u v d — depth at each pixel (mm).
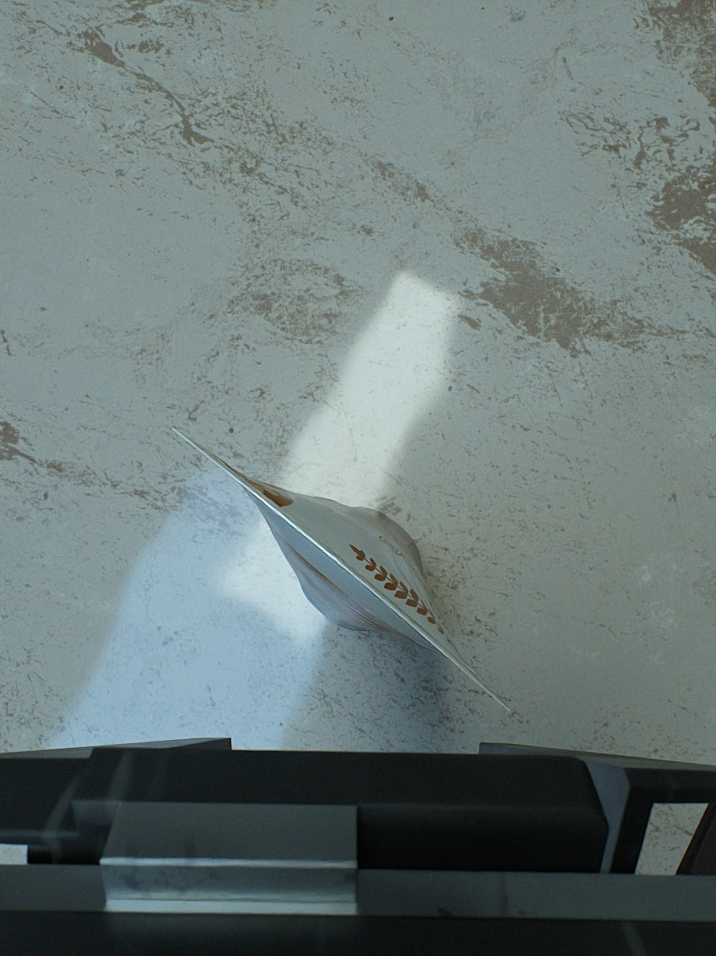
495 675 358
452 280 379
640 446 367
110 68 396
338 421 373
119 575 369
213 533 369
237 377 377
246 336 379
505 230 381
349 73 392
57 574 370
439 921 68
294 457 372
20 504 374
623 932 68
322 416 374
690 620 358
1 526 373
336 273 381
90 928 67
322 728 358
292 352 378
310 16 396
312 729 358
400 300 379
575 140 385
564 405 371
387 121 389
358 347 377
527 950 66
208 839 70
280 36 395
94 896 70
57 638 367
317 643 362
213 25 397
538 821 74
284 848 69
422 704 358
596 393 371
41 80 397
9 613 369
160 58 396
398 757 79
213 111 392
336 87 391
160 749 79
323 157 388
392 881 72
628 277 376
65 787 80
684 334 372
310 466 371
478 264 379
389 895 71
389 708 358
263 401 376
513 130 386
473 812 74
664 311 374
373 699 359
